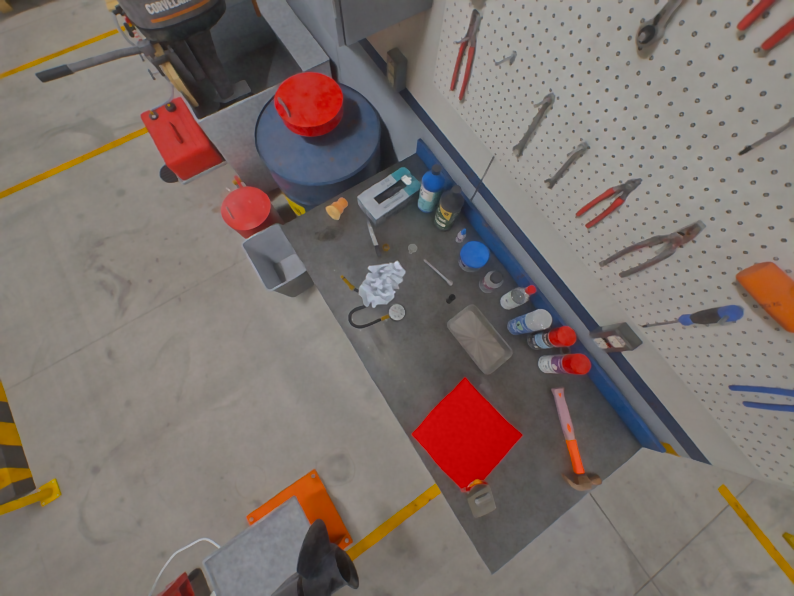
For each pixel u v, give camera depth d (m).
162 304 2.026
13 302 2.001
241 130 1.609
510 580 1.681
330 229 1.214
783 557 1.742
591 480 0.986
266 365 1.940
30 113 2.377
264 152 1.343
